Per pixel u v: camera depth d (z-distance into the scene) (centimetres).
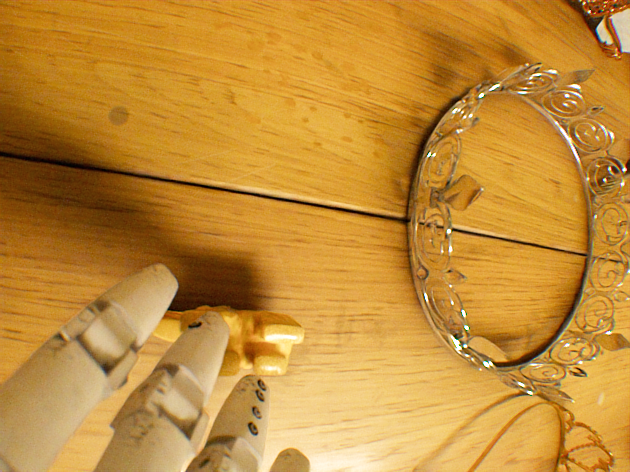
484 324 20.6
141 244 15.0
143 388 7.8
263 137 16.7
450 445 19.8
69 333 6.2
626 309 26.8
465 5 21.0
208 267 15.8
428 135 19.6
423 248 17.8
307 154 17.4
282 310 16.8
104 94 14.5
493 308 20.9
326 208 17.7
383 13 19.0
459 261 20.0
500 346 21.1
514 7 22.7
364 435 18.0
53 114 13.8
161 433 6.6
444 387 19.6
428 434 19.3
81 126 14.2
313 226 17.4
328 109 17.7
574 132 24.2
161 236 15.3
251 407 9.8
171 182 15.6
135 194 14.9
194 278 15.6
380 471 18.3
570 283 23.5
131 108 14.9
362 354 18.0
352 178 18.0
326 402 17.4
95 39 14.4
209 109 16.0
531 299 22.0
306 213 17.3
